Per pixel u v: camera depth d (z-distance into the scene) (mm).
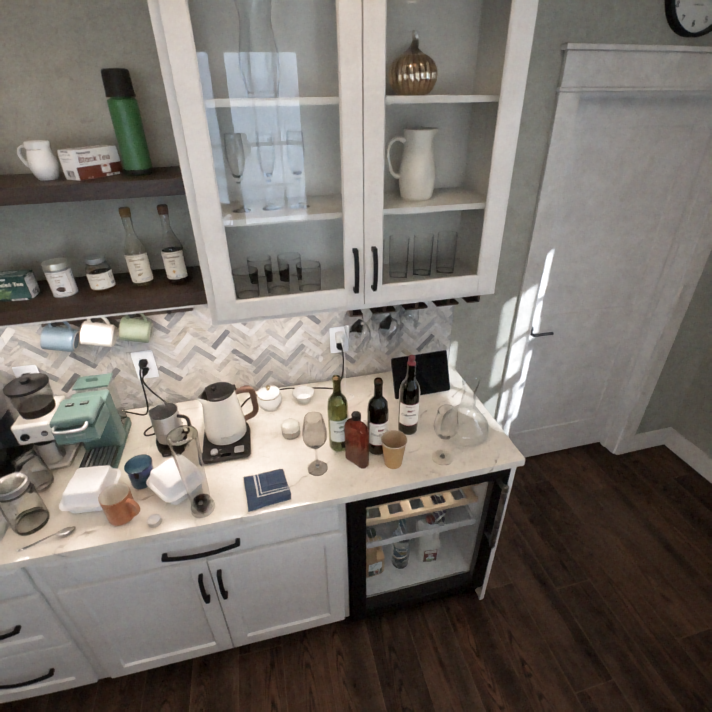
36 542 1229
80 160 1155
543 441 2680
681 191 2015
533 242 1816
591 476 2584
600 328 2323
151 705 1634
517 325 2015
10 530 1273
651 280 2242
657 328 2308
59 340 1461
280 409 1756
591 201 1940
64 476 1455
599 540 2212
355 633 1848
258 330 1727
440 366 1808
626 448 2721
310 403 1788
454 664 1739
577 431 2714
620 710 1593
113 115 1152
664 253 2174
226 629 1609
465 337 2000
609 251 2100
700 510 2357
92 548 1229
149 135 1327
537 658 1752
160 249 1498
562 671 1710
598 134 1791
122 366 1666
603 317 2289
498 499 1609
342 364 1902
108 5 1160
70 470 1479
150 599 1439
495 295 1925
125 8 1171
